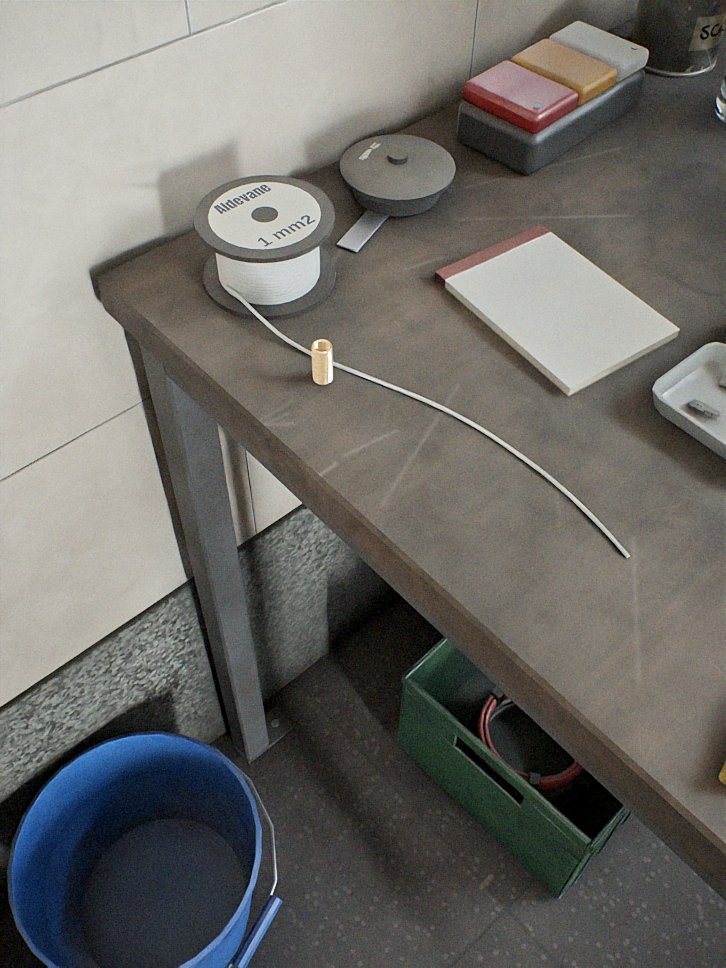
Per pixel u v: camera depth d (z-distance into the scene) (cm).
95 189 67.4
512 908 123.1
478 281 69.2
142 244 73.4
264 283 66.3
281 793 132.4
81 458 83.2
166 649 111.9
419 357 65.1
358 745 137.0
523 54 81.3
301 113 76.5
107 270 72.6
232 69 69.3
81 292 72.1
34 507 82.9
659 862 127.0
